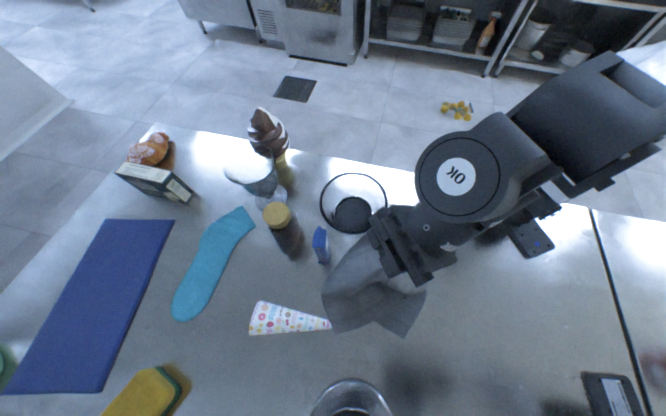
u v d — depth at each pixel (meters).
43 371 0.397
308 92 2.056
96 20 2.506
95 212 0.543
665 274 0.516
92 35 2.370
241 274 0.488
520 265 0.516
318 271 0.496
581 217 0.578
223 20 2.190
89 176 1.575
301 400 0.393
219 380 0.403
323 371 0.413
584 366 0.429
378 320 0.453
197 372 0.407
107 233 0.514
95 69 2.114
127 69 2.129
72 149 1.678
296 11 1.943
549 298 0.484
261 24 2.155
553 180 0.167
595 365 0.431
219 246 0.512
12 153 1.645
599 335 0.454
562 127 0.167
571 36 2.299
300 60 2.279
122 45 2.304
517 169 0.127
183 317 0.445
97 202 0.556
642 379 0.424
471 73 2.266
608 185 0.158
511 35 1.957
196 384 0.399
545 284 0.498
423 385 0.408
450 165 0.150
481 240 0.541
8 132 1.632
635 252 0.539
